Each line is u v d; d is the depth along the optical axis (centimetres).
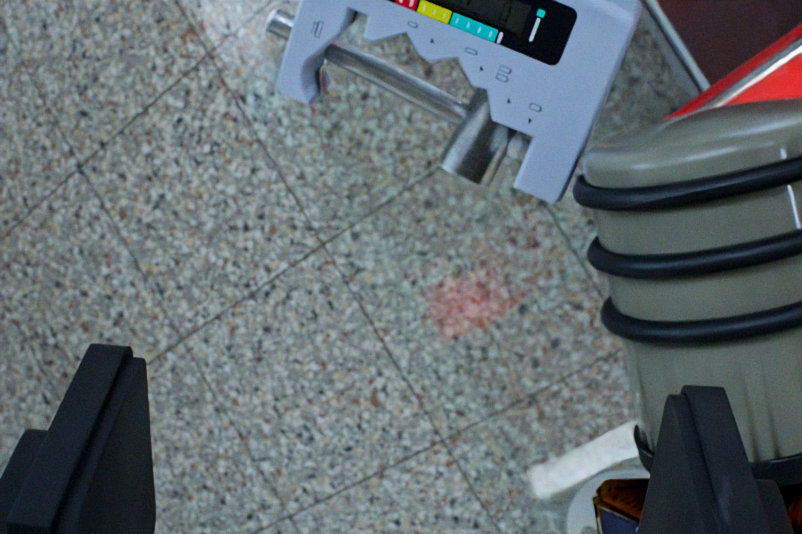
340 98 154.0
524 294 149.4
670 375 32.1
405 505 166.0
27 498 12.6
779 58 51.4
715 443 14.4
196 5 160.4
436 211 152.0
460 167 37.7
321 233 160.7
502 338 152.4
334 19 35.1
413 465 163.6
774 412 30.8
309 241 161.9
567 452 152.3
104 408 14.5
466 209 150.0
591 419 149.6
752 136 29.6
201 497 183.5
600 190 32.0
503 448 156.5
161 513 188.6
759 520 13.1
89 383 14.7
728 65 85.2
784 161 29.4
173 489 185.8
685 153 30.0
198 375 177.1
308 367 167.4
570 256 145.2
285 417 171.6
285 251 164.1
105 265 180.1
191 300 173.9
